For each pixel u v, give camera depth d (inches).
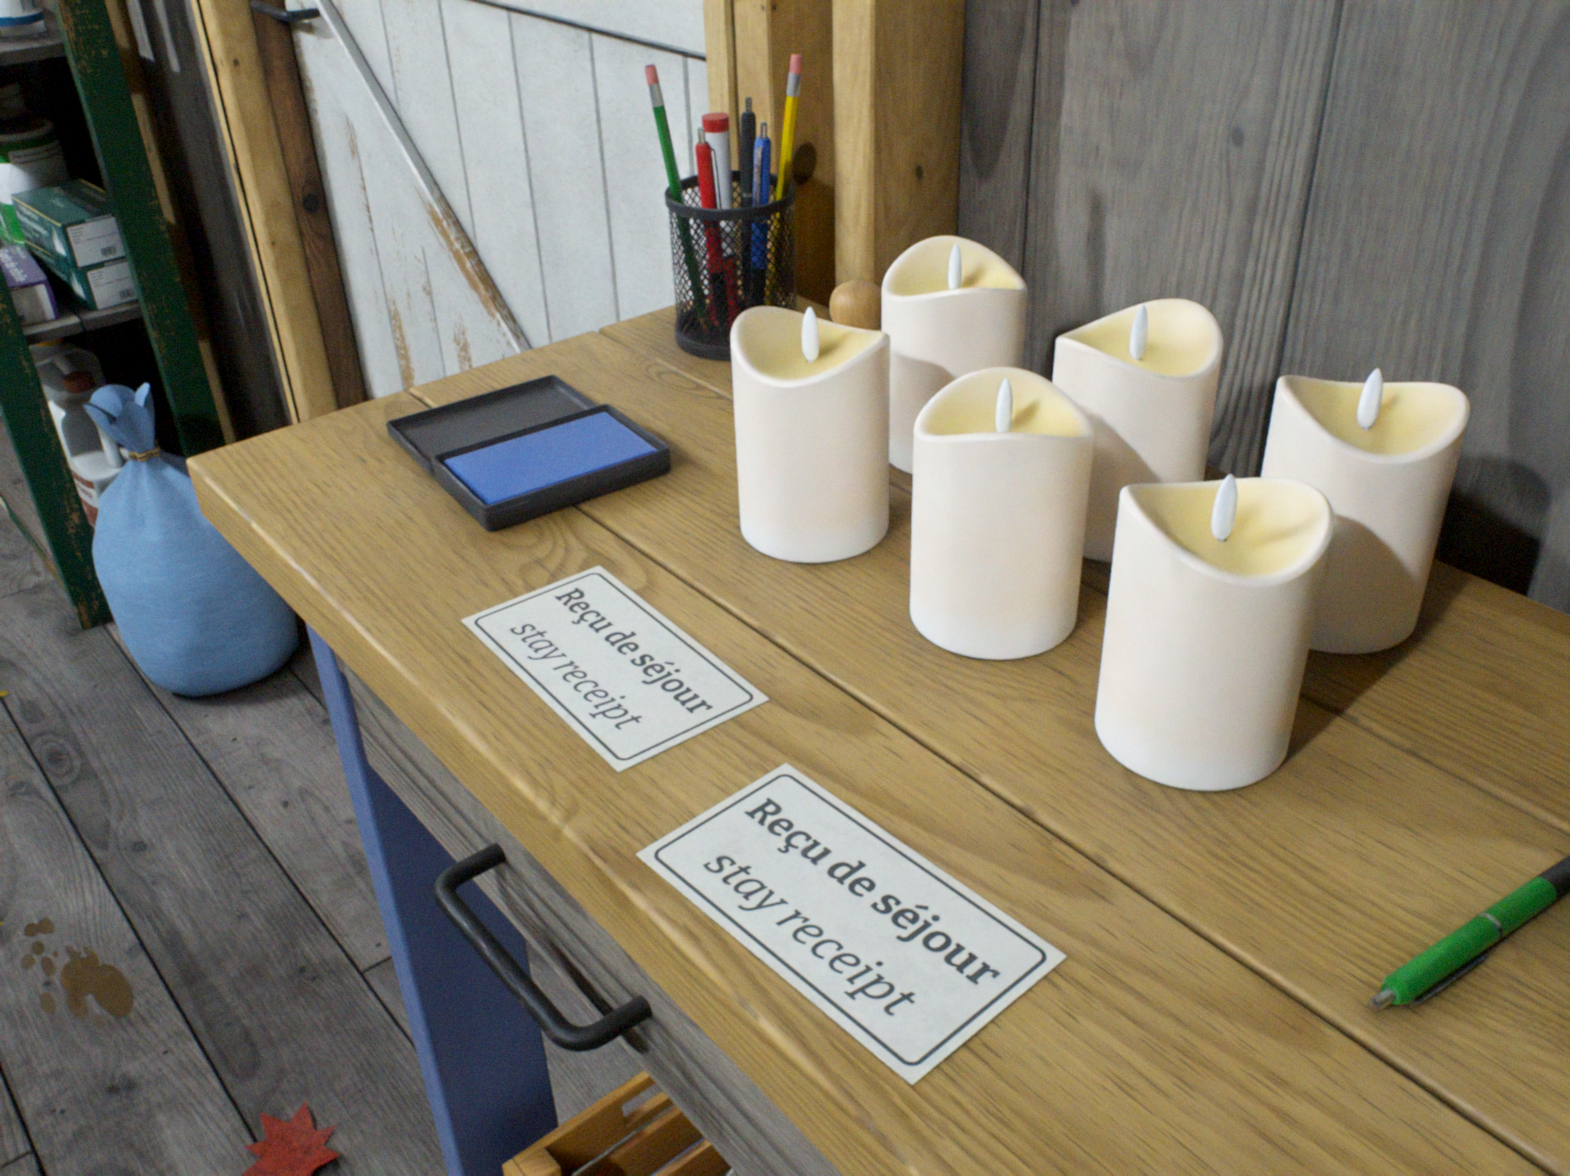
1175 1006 17.87
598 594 26.39
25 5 79.83
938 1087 16.97
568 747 22.66
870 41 33.49
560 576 27.04
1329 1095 16.68
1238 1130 16.33
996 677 23.84
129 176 83.88
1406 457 22.02
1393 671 23.59
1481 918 18.45
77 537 90.69
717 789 21.67
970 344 28.03
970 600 23.68
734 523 28.51
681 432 32.06
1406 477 22.15
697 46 42.78
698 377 34.57
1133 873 19.86
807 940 18.97
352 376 78.31
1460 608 25.08
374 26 61.51
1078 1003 17.96
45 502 88.52
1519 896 18.75
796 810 21.16
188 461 31.78
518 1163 42.93
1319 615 23.75
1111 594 21.11
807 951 18.81
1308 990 18.01
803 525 26.62
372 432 32.61
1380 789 21.15
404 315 70.85
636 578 26.88
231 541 31.17
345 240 73.42
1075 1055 17.29
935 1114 16.65
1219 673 20.02
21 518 98.88
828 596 26.12
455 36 56.11
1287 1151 16.07
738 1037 18.63
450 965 40.00
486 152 57.63
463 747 23.41
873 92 34.12
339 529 28.86
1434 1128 16.26
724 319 34.72
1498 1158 15.91
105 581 83.46
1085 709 23.02
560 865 21.73
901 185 35.94
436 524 28.90
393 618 26.01
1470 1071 16.89
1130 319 26.73
